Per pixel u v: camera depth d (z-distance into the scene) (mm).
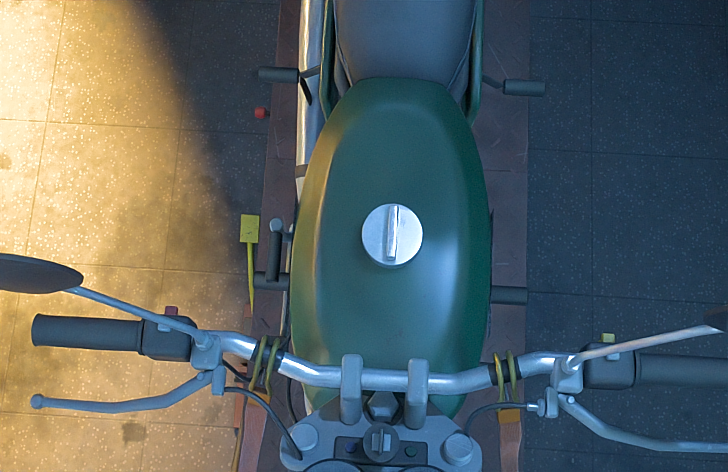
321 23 1777
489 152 2016
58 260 2495
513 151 2015
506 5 2107
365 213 1019
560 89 2590
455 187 1042
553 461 2329
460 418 1870
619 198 2504
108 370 2415
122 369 2414
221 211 2520
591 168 2528
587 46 2622
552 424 2353
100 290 2471
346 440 941
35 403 911
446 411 1004
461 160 1071
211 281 2470
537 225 2489
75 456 2359
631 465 2322
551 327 2417
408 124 1086
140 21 2675
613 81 2593
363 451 932
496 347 1906
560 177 2523
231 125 2585
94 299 763
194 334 849
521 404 901
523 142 2020
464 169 1066
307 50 1776
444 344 984
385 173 1047
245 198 2528
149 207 2528
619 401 2364
